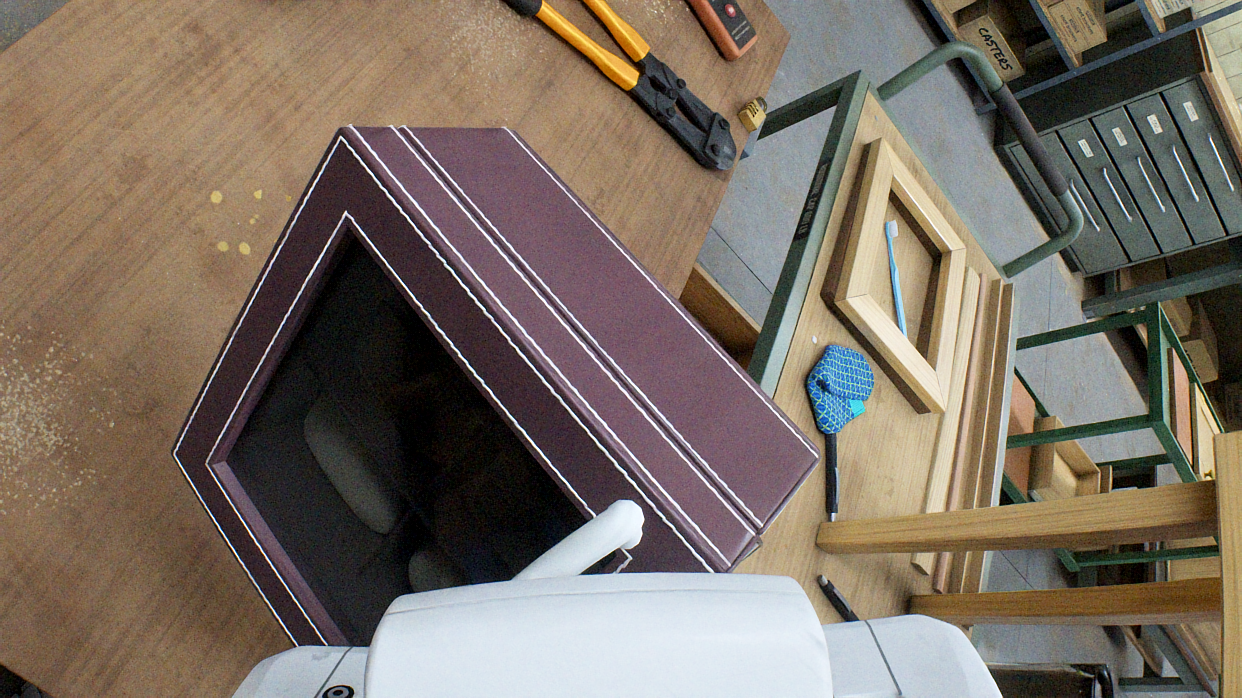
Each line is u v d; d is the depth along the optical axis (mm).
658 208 932
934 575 1007
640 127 953
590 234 339
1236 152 3142
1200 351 4029
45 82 540
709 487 252
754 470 275
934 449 1089
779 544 831
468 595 112
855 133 1195
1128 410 4101
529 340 256
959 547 756
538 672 100
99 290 529
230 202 611
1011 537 706
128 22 593
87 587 467
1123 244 3725
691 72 1051
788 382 918
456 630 104
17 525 451
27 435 471
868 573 916
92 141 552
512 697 99
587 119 899
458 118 783
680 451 258
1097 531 647
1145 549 3201
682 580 113
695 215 972
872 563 927
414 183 286
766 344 931
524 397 255
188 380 552
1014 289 1444
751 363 925
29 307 495
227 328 582
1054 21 3271
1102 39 3244
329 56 707
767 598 108
